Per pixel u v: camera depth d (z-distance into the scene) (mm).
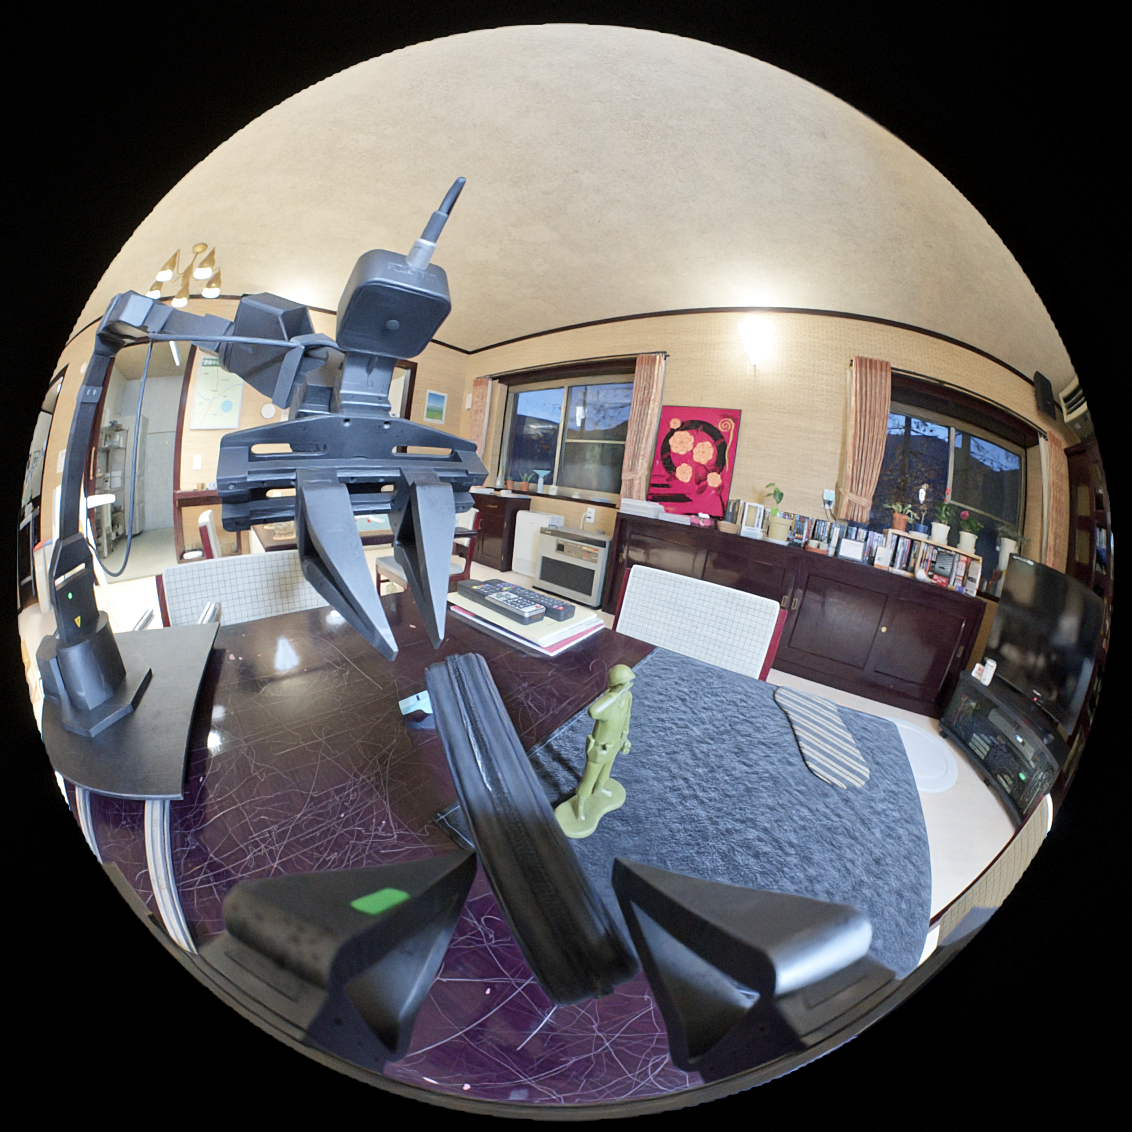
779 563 1760
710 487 2258
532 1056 57
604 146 752
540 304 2418
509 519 3130
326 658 430
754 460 2101
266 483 121
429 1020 73
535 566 3069
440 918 57
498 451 3660
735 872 196
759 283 1566
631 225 1321
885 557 1435
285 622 500
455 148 742
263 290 1601
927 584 1238
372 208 1082
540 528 2750
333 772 251
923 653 1289
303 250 1287
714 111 388
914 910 89
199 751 200
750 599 786
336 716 325
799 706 435
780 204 836
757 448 2075
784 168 586
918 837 170
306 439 137
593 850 223
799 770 310
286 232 1026
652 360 2272
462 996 98
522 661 524
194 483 1815
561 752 335
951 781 706
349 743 292
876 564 1489
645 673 521
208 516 1009
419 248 104
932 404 1356
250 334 148
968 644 1078
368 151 613
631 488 2518
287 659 401
